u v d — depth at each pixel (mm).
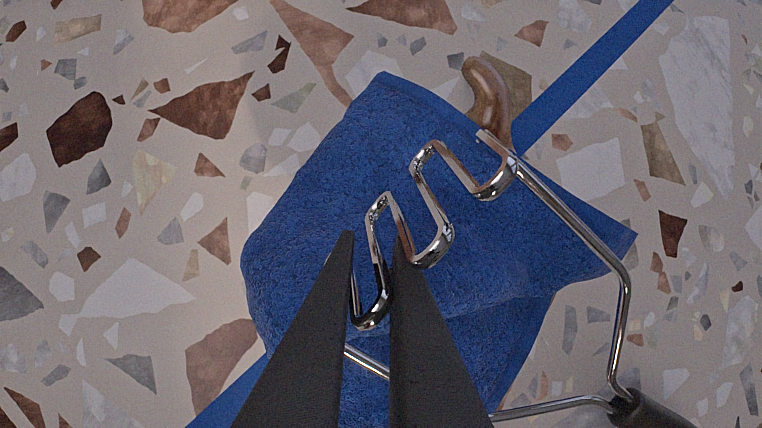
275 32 290
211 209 274
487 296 237
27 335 251
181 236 271
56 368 252
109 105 273
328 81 290
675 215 308
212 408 262
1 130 262
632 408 196
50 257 259
